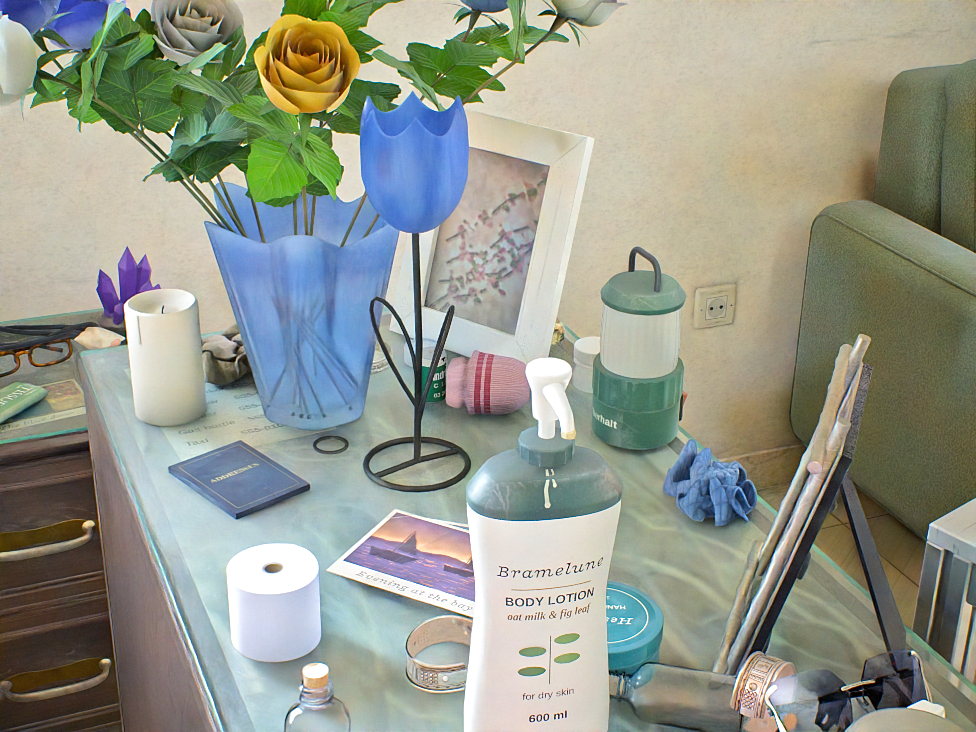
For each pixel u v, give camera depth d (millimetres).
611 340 1286
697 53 2377
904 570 2559
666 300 1261
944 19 2539
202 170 1208
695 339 2613
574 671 908
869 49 2504
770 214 2565
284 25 1027
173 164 1194
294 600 1008
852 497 1002
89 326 1979
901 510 2399
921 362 2294
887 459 2409
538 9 2238
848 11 2456
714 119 2441
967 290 2187
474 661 912
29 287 2107
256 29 2083
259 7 2072
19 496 1807
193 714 1071
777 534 1105
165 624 1147
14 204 2051
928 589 1149
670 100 2393
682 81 2387
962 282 2205
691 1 2334
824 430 934
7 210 2051
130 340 1319
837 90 2513
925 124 2391
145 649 1325
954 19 2548
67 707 1957
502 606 883
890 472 2405
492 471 857
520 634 889
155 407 1333
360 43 1362
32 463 1794
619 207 2438
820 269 2505
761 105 2465
